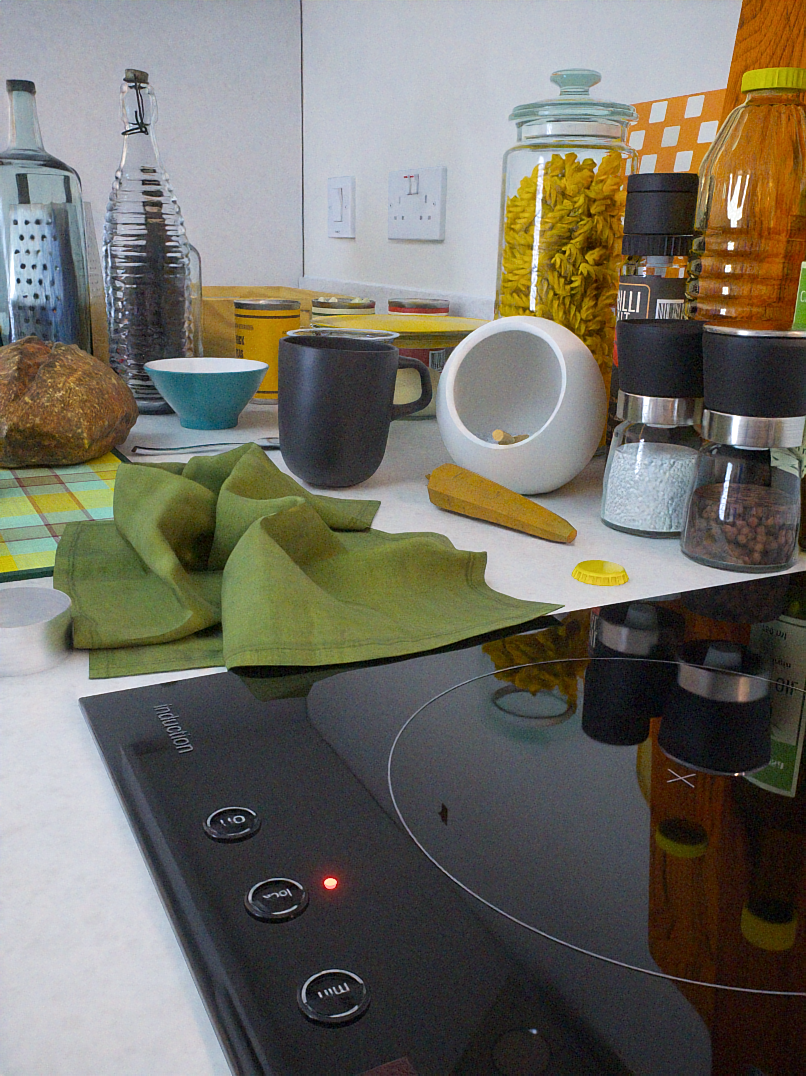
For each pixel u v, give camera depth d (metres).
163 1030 0.235
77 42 1.415
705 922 0.268
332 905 0.271
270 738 0.360
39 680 0.414
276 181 1.591
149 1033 0.234
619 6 0.909
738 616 0.488
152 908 0.276
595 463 0.841
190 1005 0.242
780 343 0.524
